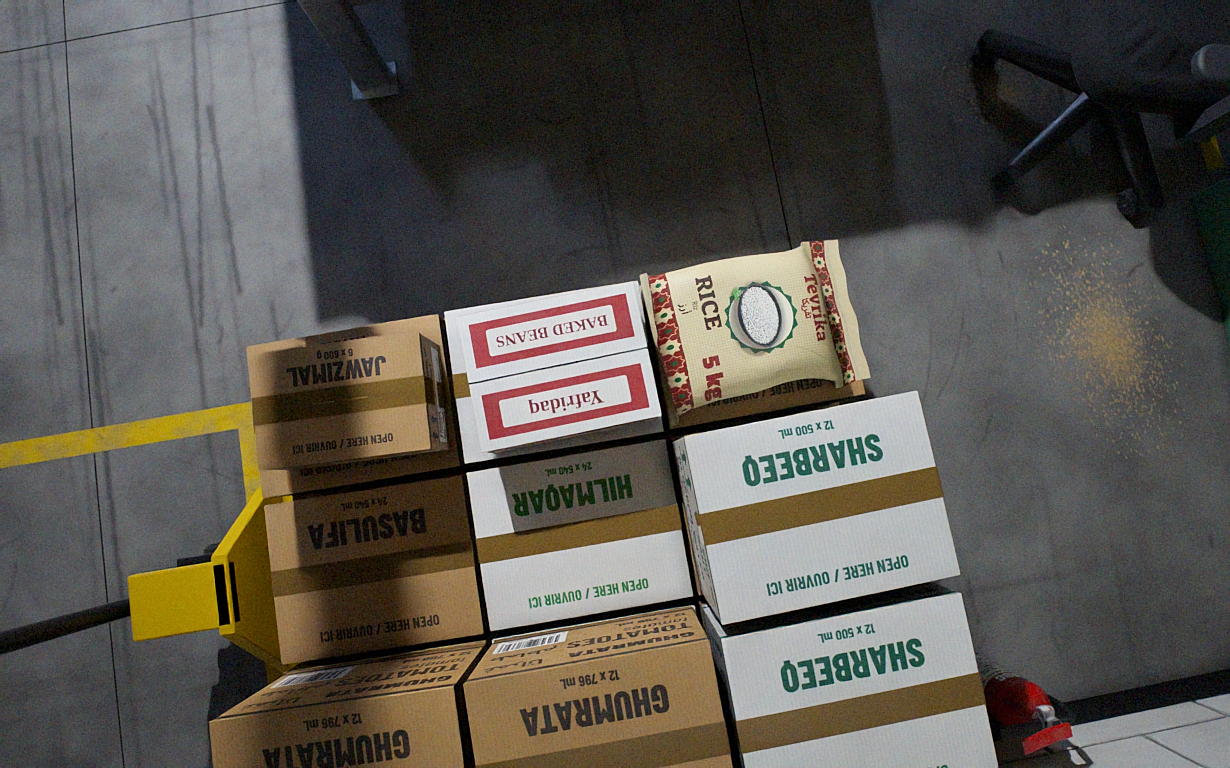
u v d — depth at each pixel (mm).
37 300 1817
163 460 1769
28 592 1729
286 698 1138
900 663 1075
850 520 1101
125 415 1782
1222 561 1740
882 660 1076
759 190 1853
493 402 1268
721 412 1391
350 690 1134
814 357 1312
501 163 1861
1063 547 1745
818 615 1118
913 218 1844
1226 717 1512
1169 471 1767
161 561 1739
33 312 1813
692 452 1113
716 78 1890
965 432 1779
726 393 1315
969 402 1788
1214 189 1771
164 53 1899
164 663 1710
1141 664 1711
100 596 1728
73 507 1754
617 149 1866
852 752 1060
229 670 1708
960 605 1085
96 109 1880
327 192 1852
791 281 1319
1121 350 1803
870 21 1910
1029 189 1854
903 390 1791
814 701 1069
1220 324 1812
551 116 1877
